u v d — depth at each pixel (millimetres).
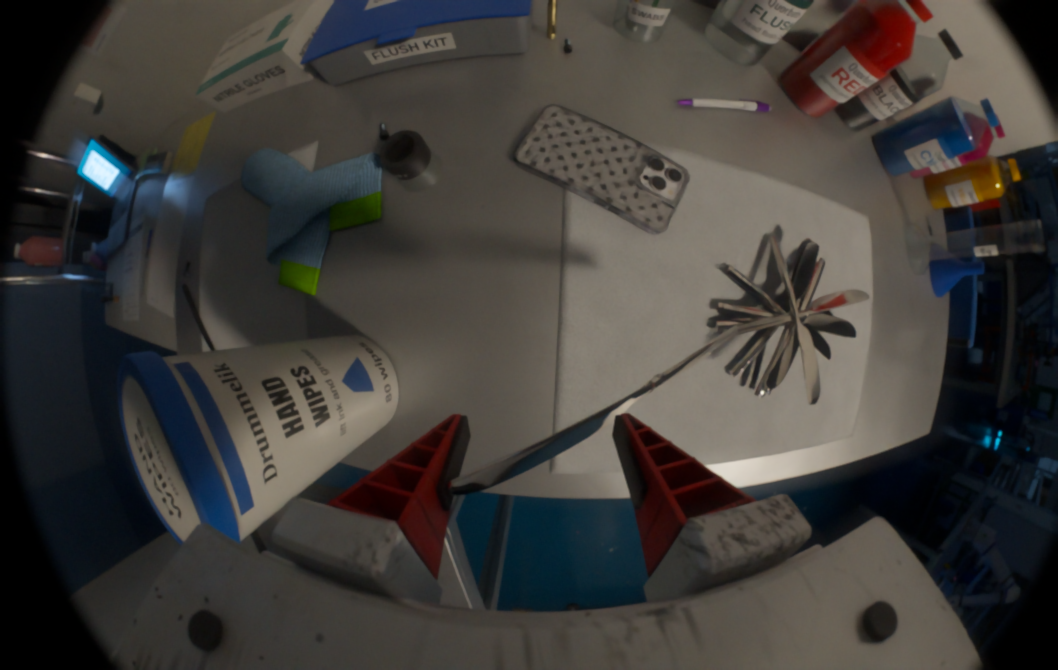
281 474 96
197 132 247
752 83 221
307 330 235
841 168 229
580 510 1099
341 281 233
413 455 70
